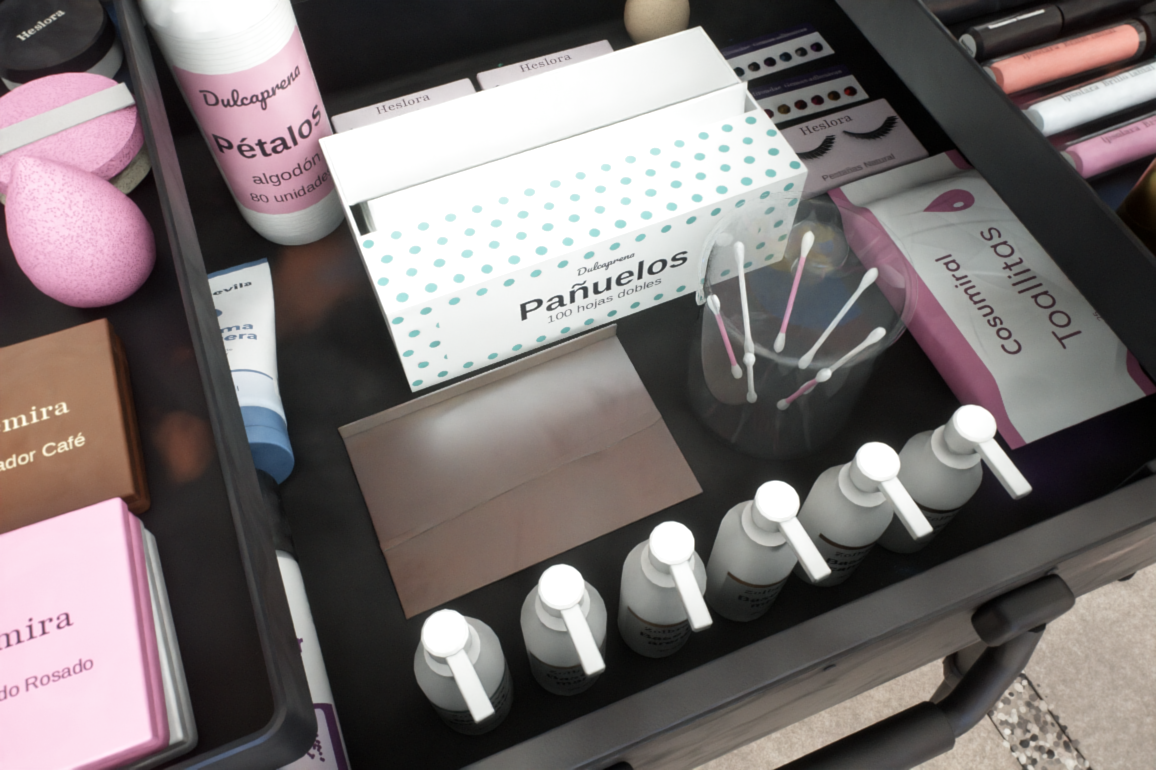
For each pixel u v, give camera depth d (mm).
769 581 359
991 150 345
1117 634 1180
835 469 375
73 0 377
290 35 422
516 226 434
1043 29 379
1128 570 419
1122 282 307
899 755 321
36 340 298
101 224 296
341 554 426
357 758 381
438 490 440
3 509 268
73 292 303
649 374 474
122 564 243
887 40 382
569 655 339
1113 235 304
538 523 431
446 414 461
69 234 290
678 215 438
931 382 471
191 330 281
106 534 248
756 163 454
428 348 443
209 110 430
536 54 597
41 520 266
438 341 442
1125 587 1211
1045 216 330
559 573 317
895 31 375
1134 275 301
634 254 449
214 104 425
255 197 480
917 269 469
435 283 417
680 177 449
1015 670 315
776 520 327
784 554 354
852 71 588
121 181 342
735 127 466
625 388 468
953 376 452
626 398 465
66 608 237
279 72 424
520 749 257
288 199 483
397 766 379
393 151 459
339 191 446
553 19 593
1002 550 285
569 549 425
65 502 269
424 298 413
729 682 266
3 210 346
